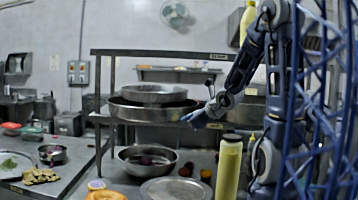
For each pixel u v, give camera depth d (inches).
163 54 55.20
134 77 168.53
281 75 22.99
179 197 41.70
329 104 58.30
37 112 149.28
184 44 165.38
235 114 55.13
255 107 53.25
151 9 162.85
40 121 149.86
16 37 165.98
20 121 174.10
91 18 164.01
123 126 162.68
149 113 52.82
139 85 73.71
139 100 59.94
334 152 26.91
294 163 22.99
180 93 61.94
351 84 8.51
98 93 57.51
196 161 75.17
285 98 22.75
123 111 54.08
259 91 145.37
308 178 13.94
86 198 46.11
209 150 162.35
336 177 9.00
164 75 168.05
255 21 26.33
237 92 31.16
